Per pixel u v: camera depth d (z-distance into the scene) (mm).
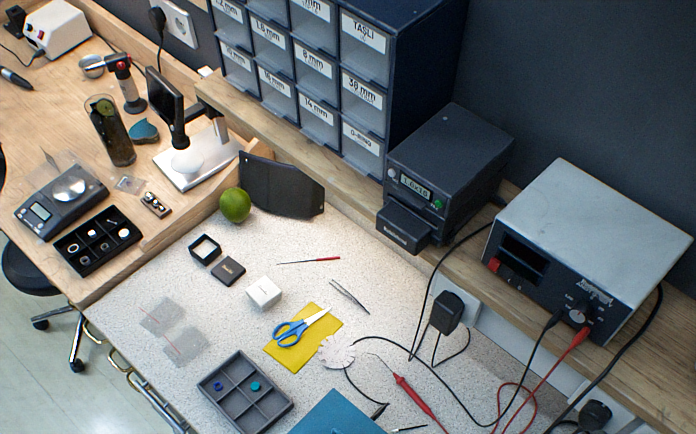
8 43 1560
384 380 1103
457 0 718
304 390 1096
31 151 1368
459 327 1154
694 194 698
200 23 1242
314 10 743
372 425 965
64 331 2202
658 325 784
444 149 778
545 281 749
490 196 863
